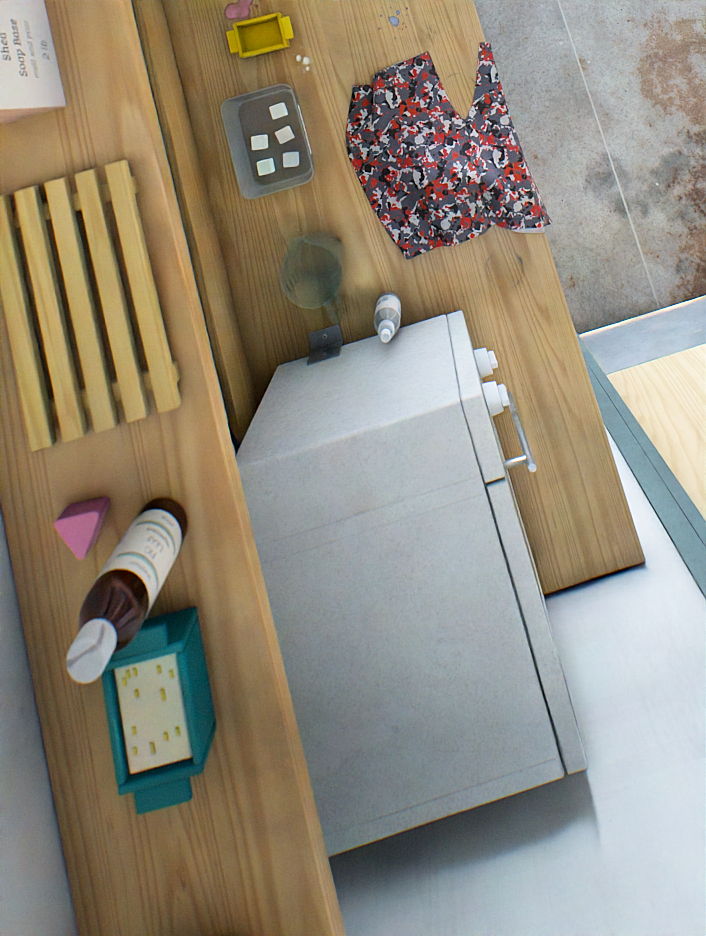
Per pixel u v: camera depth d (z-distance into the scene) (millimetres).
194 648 413
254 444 702
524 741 626
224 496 439
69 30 486
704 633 775
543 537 896
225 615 429
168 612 429
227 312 905
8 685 407
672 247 1825
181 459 443
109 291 443
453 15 1002
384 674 635
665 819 607
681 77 1894
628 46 1907
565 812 636
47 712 421
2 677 405
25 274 460
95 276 460
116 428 446
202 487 440
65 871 410
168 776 390
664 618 809
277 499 658
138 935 403
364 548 651
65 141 474
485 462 664
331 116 980
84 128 475
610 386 1352
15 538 436
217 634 427
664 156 1861
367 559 650
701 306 1736
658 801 623
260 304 941
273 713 421
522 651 638
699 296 1806
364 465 662
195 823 412
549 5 1925
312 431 694
